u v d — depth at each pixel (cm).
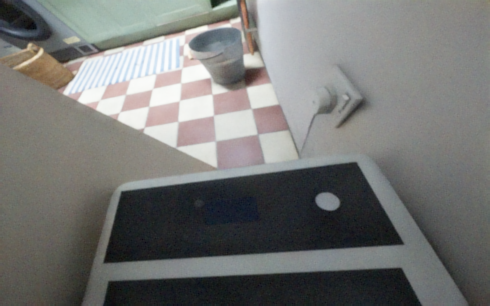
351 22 17.6
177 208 15.9
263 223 13.8
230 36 84.4
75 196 18.4
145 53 135.3
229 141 75.3
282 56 51.4
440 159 12.2
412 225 12.3
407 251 11.4
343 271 11.4
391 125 15.9
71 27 130.4
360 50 17.4
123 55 141.2
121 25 133.2
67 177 18.2
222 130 79.4
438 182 12.8
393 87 14.6
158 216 15.8
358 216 12.8
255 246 13.1
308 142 47.6
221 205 15.2
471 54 9.1
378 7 14.0
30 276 13.9
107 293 13.4
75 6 118.3
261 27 77.1
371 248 11.8
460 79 9.8
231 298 11.8
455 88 10.2
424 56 11.4
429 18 10.6
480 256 11.3
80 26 130.9
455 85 10.2
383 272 11.0
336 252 12.1
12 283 12.9
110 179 22.9
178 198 16.4
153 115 94.6
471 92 9.5
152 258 14.1
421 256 11.2
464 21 9.0
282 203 14.4
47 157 17.0
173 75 111.9
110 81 122.6
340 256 11.9
